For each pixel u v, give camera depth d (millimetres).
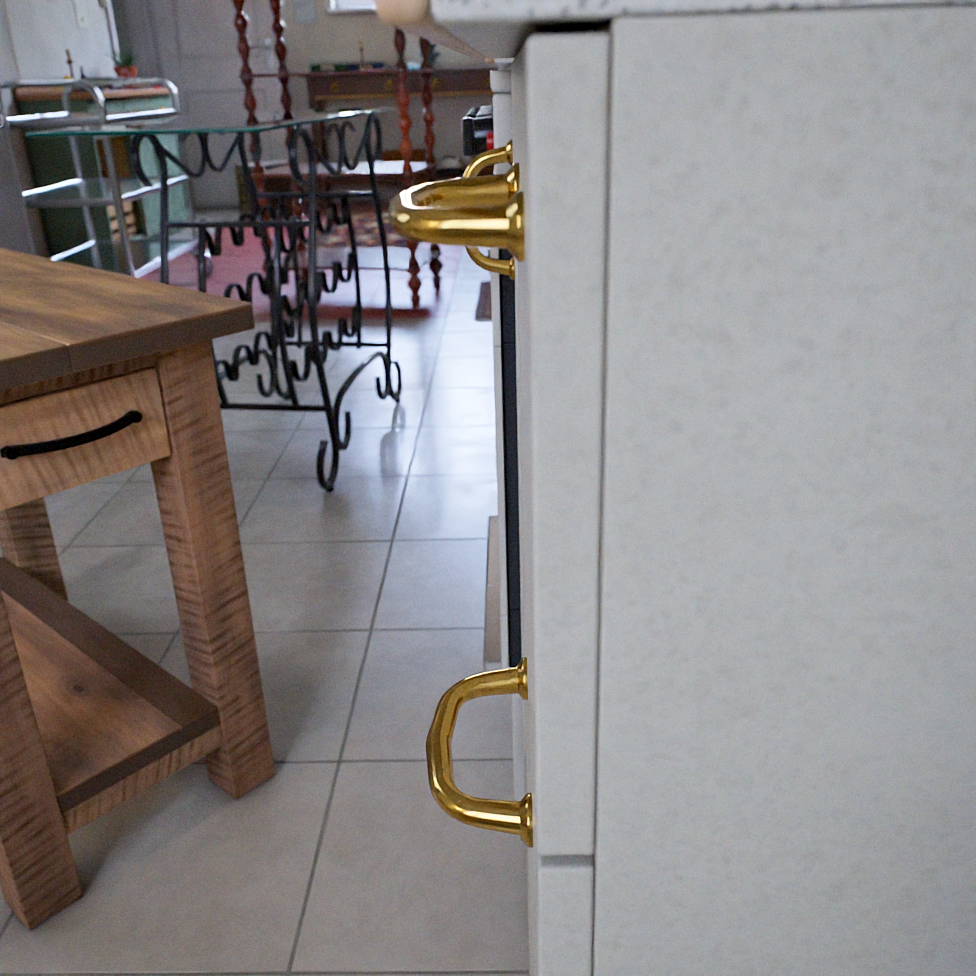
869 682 260
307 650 1541
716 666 259
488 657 1126
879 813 278
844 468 235
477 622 1603
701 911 295
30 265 1268
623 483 237
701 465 235
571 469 238
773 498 238
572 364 227
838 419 230
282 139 6628
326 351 2300
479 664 1490
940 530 241
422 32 237
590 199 212
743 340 222
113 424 950
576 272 219
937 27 195
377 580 1747
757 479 236
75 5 5192
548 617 256
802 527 241
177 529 1088
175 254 4095
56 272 1215
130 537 1943
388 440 2414
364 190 6954
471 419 2541
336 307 3819
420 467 2242
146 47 6477
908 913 294
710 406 229
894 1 195
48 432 926
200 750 1166
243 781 1226
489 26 217
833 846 283
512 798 1213
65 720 1152
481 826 379
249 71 3508
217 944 1022
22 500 923
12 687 959
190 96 6552
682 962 304
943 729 266
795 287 217
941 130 203
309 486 2158
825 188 208
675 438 232
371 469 2240
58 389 924
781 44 197
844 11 195
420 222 290
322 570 1788
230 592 1134
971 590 248
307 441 2424
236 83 6497
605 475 237
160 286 1112
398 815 1191
